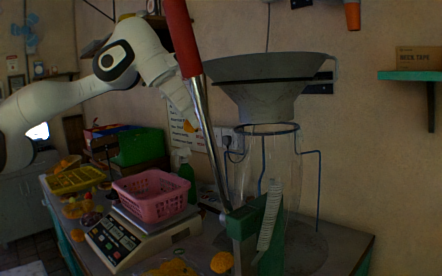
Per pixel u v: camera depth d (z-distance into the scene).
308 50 0.795
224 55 1.063
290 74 0.540
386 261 0.723
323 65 0.771
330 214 0.856
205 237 0.849
